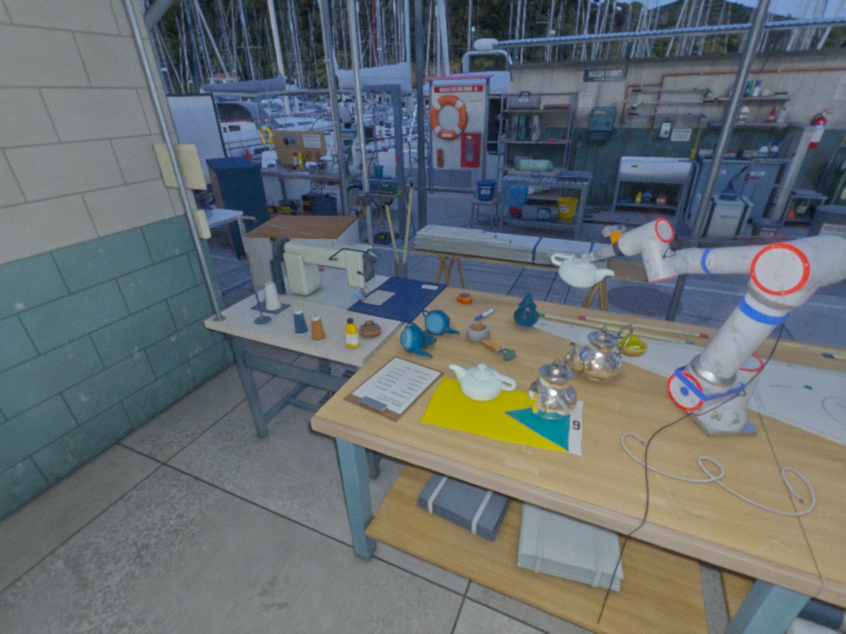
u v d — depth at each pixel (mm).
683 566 1515
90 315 2177
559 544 1498
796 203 6187
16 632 1563
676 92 6179
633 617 1371
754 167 5732
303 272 2161
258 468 2234
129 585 1707
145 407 2548
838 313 3625
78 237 2065
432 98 7575
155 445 2399
